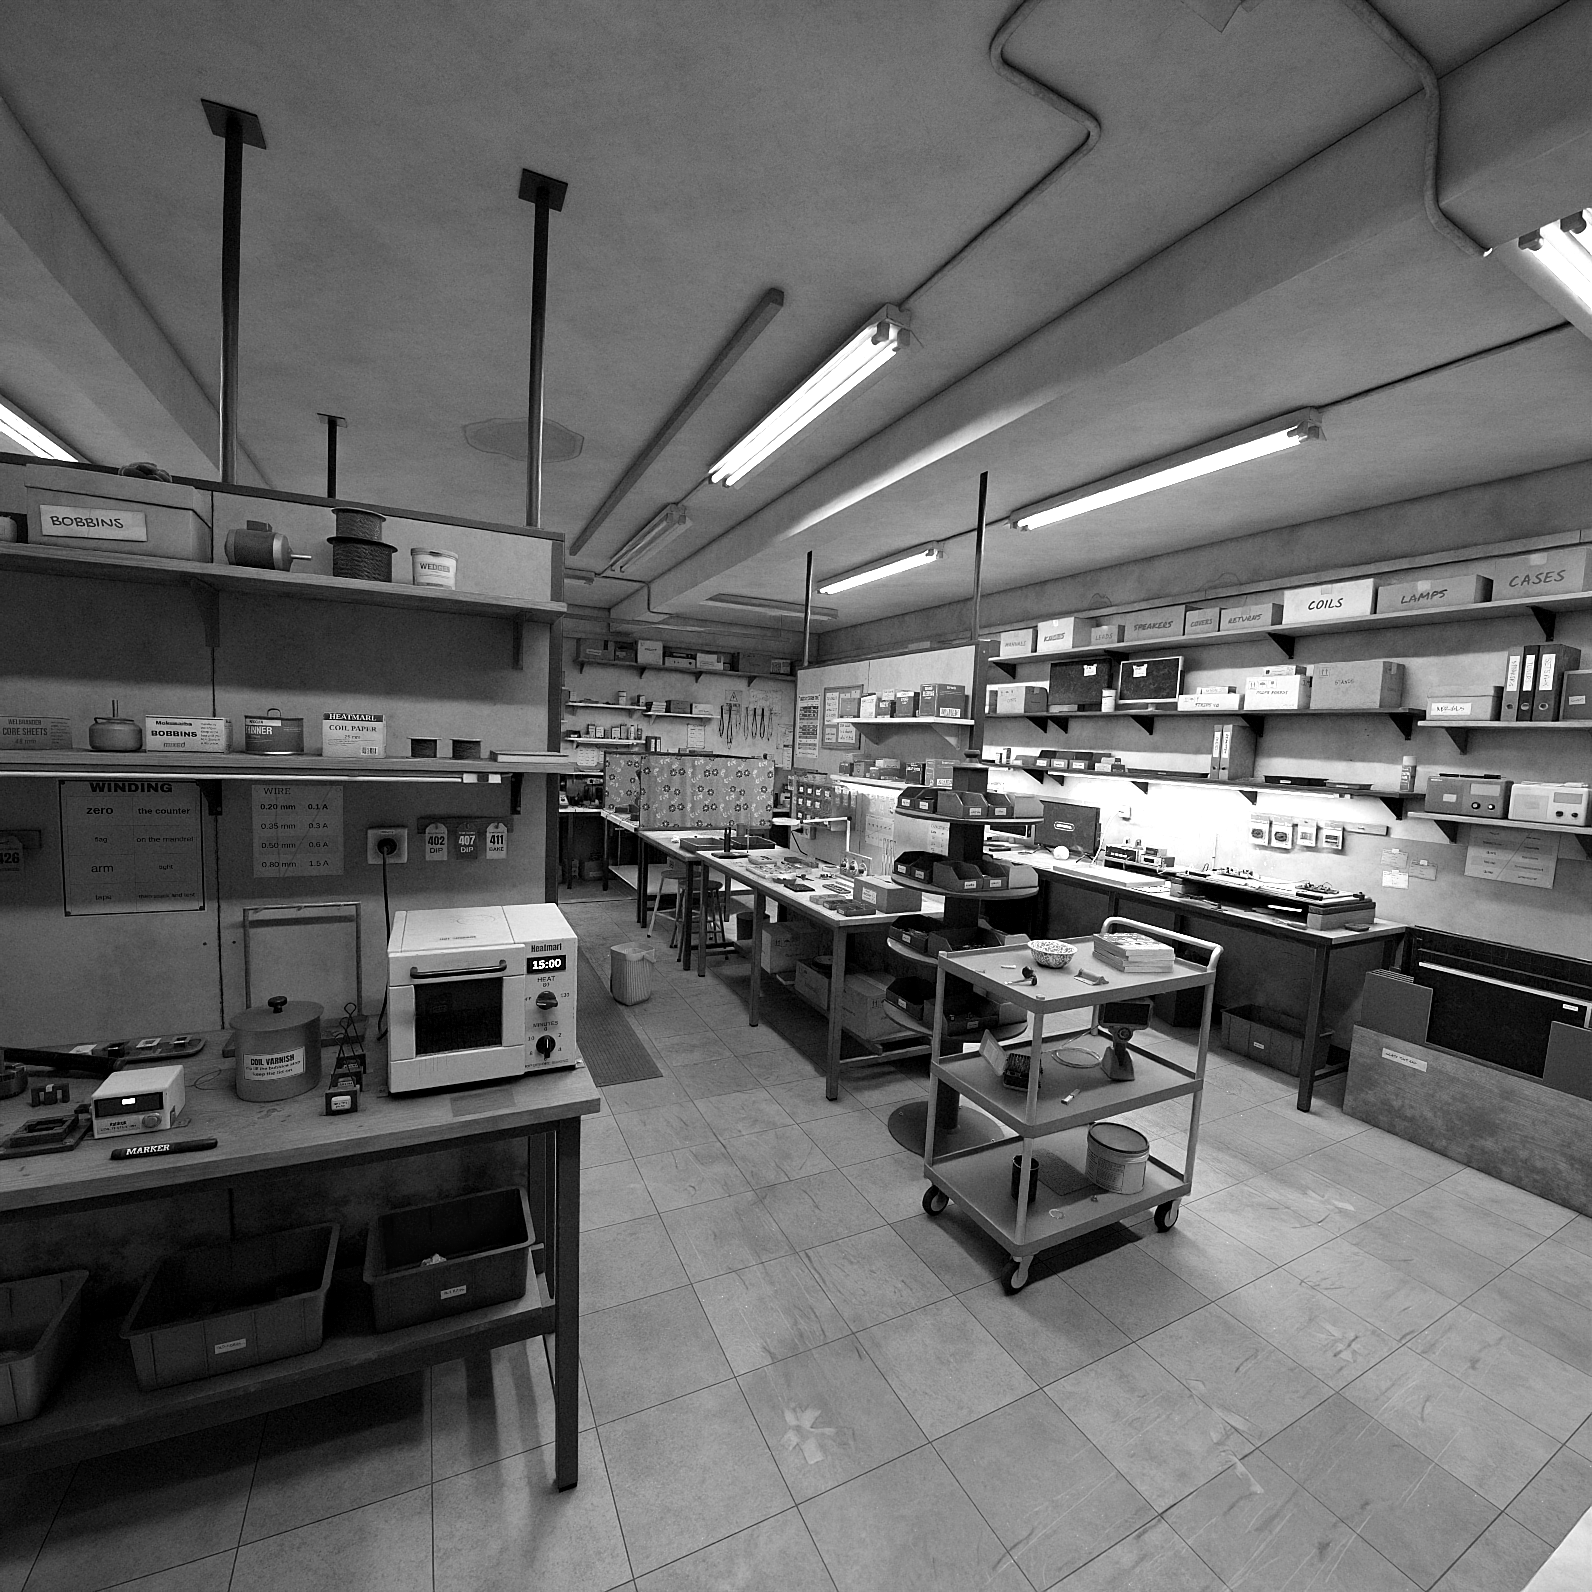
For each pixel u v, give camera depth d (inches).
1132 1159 87.69
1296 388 94.12
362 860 63.70
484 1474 56.32
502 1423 60.83
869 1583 49.95
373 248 74.40
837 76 52.67
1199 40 47.98
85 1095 48.12
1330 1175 103.72
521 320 87.50
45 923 54.26
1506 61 45.54
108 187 65.43
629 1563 50.52
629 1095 119.57
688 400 105.40
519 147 60.53
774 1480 57.21
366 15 48.65
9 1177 38.95
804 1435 61.28
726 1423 62.07
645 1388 65.15
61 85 54.01
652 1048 138.10
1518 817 112.44
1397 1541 53.13
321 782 61.73
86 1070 50.15
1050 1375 68.34
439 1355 59.24
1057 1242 79.64
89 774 48.47
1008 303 79.88
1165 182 61.00
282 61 52.29
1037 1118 79.19
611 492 150.82
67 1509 50.74
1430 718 120.55
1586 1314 76.69
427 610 63.53
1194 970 90.30
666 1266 80.91
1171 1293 79.60
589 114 56.94
